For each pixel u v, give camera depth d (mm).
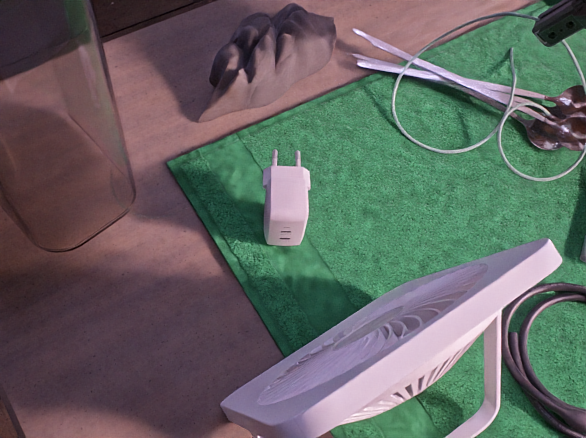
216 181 517
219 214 503
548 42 494
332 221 509
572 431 439
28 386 429
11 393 426
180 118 550
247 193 514
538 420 447
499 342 385
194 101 560
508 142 565
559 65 618
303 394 281
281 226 461
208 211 503
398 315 327
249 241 494
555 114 574
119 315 459
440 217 521
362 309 460
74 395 429
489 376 412
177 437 423
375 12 636
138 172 519
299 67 569
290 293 476
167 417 428
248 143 538
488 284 278
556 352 473
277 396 314
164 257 485
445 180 539
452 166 547
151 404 431
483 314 273
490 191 538
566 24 476
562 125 559
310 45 562
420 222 516
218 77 557
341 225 508
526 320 477
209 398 437
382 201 523
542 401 441
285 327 462
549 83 605
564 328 483
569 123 559
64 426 419
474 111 579
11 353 439
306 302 473
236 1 625
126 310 462
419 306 319
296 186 462
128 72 569
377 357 265
